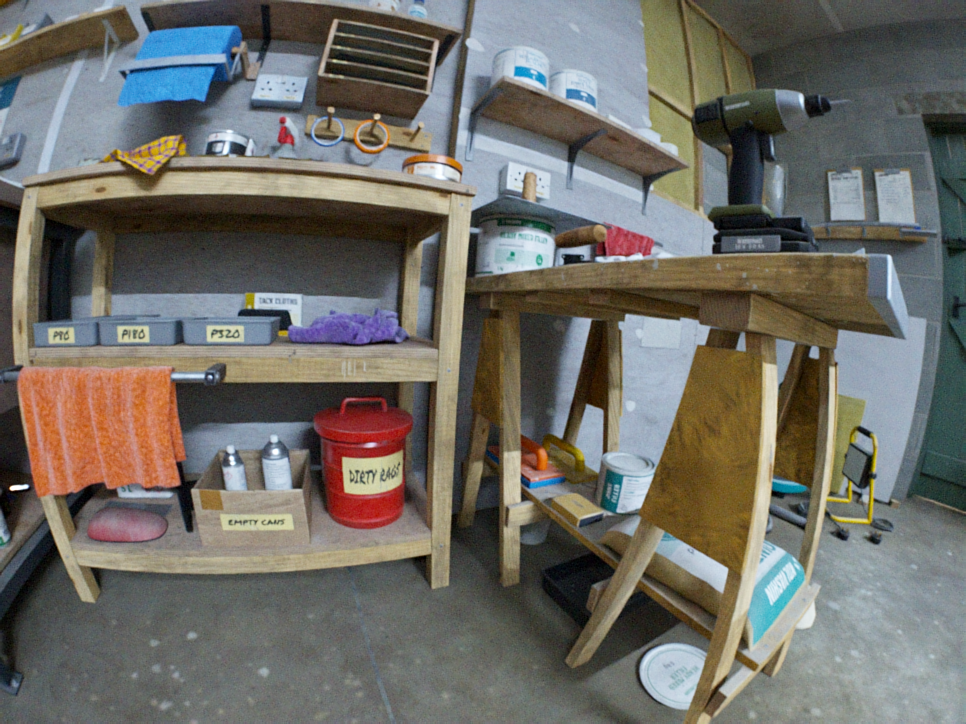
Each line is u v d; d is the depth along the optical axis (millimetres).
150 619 464
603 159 1166
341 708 436
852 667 399
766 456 331
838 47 1031
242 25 588
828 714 317
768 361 331
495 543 1015
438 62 904
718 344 374
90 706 198
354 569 825
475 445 996
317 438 991
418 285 1004
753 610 370
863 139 1129
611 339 986
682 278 373
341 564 690
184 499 570
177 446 477
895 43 678
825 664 442
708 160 1562
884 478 1101
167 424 441
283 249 863
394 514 782
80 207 448
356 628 634
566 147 1092
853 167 1231
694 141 1427
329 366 623
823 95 1259
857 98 1070
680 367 1536
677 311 567
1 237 276
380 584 787
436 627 673
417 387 1103
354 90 754
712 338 381
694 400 393
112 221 593
